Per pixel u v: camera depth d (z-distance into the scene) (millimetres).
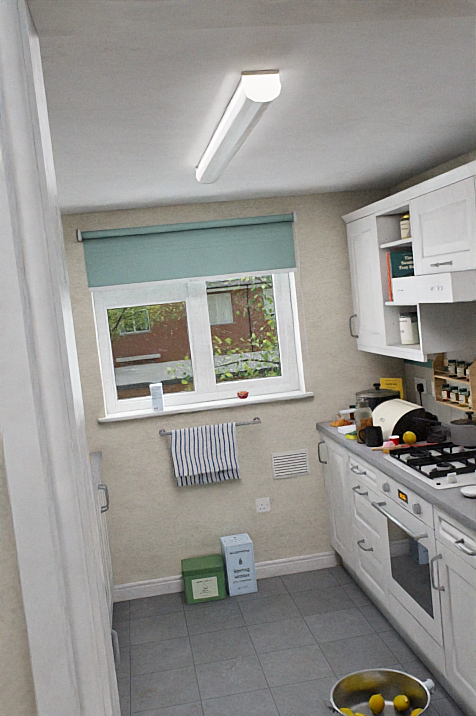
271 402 4257
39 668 630
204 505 4239
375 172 3631
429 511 2738
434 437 3505
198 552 4253
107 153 2542
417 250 3216
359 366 4325
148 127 2230
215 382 4343
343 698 2860
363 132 2633
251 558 4108
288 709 2933
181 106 2028
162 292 4242
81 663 637
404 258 3642
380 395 3939
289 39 1576
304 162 3133
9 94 595
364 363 4329
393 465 3140
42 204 617
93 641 642
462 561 2502
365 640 3433
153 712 3011
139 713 3015
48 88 1744
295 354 4393
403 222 3567
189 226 4052
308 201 4206
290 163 3122
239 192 3844
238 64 1710
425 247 3131
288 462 4288
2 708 644
